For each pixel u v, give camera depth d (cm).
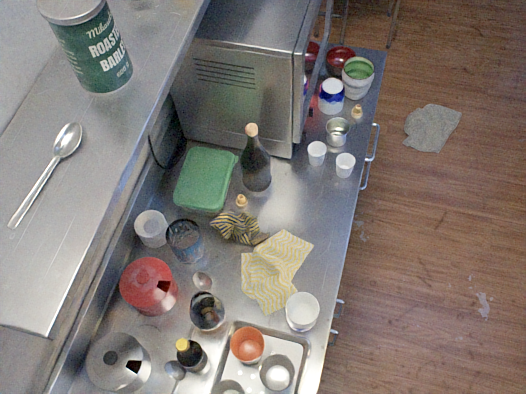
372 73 134.4
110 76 73.8
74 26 64.9
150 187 129.7
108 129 73.5
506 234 212.8
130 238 124.1
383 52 152.0
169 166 136.0
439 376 186.8
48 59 81.5
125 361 101.6
